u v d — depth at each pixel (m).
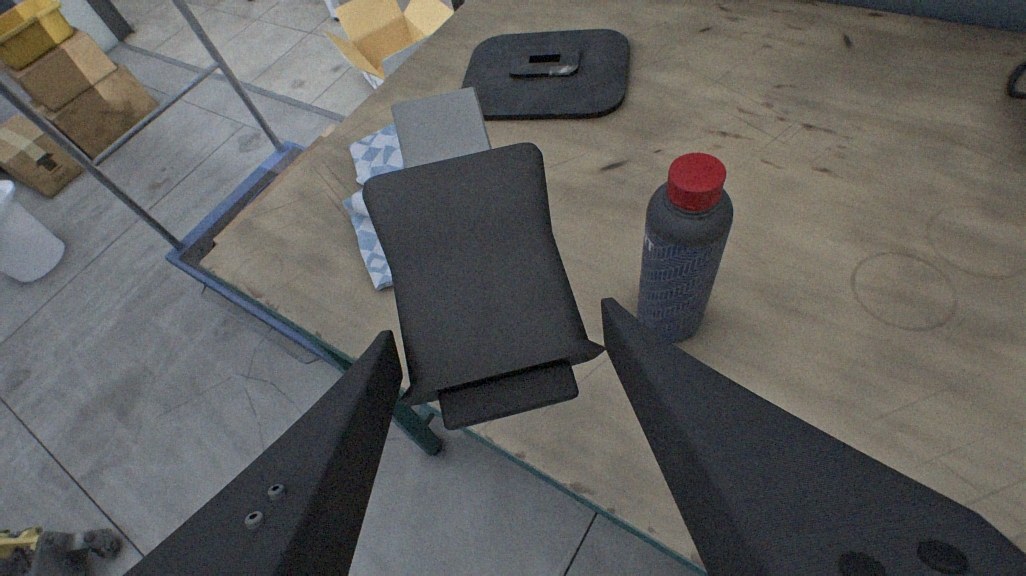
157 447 1.395
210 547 0.077
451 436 1.275
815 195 0.510
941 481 0.363
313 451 0.098
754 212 0.511
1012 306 0.419
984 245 0.452
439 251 0.157
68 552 1.192
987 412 0.381
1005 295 0.425
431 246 0.157
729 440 0.083
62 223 1.987
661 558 1.061
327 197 0.626
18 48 1.870
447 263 0.155
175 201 1.938
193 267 1.489
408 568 1.131
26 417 1.522
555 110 0.625
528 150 0.165
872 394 0.402
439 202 0.160
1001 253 0.445
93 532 1.214
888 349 0.418
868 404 0.399
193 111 2.246
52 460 1.428
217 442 1.373
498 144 0.625
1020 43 0.572
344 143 0.676
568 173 0.581
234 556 0.074
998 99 0.535
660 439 0.104
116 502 1.329
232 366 1.495
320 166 0.659
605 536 1.100
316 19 2.493
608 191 0.557
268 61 2.361
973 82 0.553
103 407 1.495
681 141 0.578
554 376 0.152
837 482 0.071
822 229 0.488
